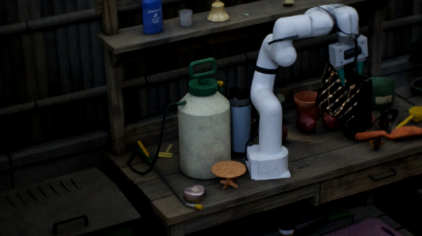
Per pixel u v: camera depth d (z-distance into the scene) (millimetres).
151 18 3563
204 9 4019
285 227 4158
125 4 3600
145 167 3711
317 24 3428
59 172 3957
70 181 3677
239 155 3757
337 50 3498
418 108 3998
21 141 3869
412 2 4501
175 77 4054
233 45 4145
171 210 3432
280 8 3797
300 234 4282
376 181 3811
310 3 3838
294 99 3984
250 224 4511
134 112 4044
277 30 3416
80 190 3599
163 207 3451
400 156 3780
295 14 3780
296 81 4370
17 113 3791
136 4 3620
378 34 4159
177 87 4099
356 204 4773
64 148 3911
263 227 4558
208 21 3694
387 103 4080
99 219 3439
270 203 3616
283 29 3405
